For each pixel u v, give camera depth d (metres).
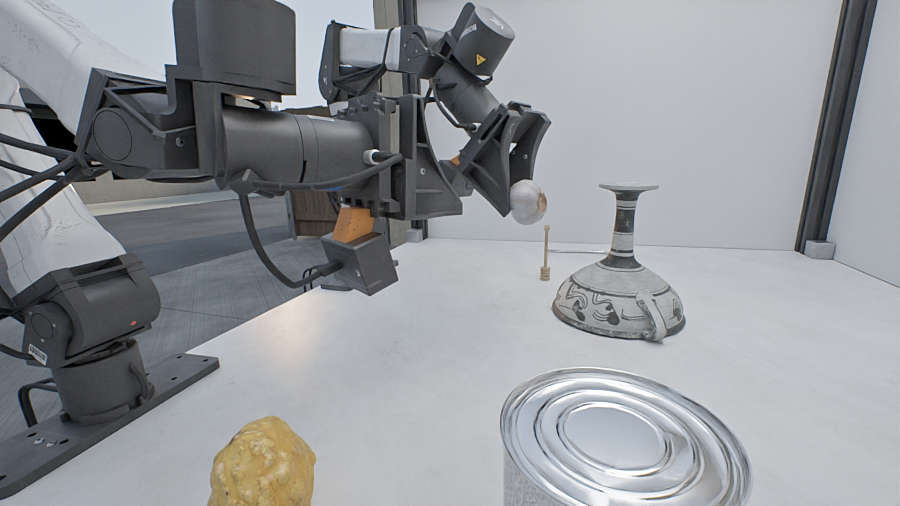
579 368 0.223
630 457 0.162
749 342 0.492
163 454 0.328
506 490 0.175
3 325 2.891
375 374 0.442
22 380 2.126
